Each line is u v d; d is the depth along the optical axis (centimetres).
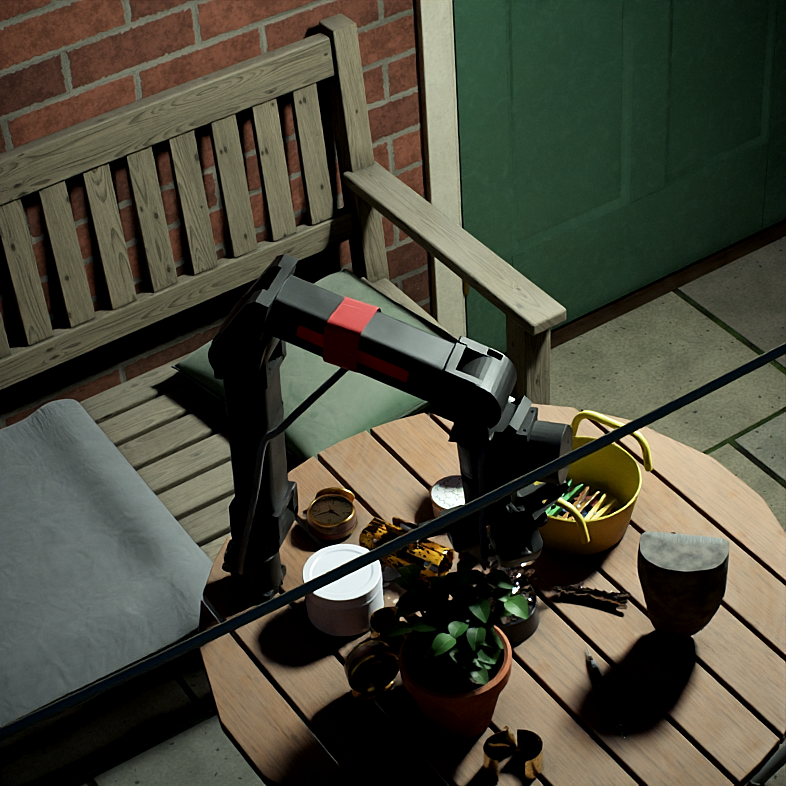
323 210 297.7
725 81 351.9
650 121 344.1
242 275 293.6
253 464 194.6
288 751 190.8
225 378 185.5
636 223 357.2
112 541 258.4
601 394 345.7
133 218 286.2
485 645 179.7
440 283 331.6
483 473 182.3
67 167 266.2
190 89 272.4
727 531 212.7
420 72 304.1
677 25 335.8
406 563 208.5
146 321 286.9
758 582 205.7
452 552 208.5
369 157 296.1
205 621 206.4
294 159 298.9
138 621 246.7
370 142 294.9
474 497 187.3
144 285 294.6
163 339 302.9
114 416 282.9
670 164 355.3
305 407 189.1
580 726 192.6
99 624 245.2
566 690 195.1
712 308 364.6
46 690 240.8
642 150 347.1
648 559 190.2
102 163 269.4
